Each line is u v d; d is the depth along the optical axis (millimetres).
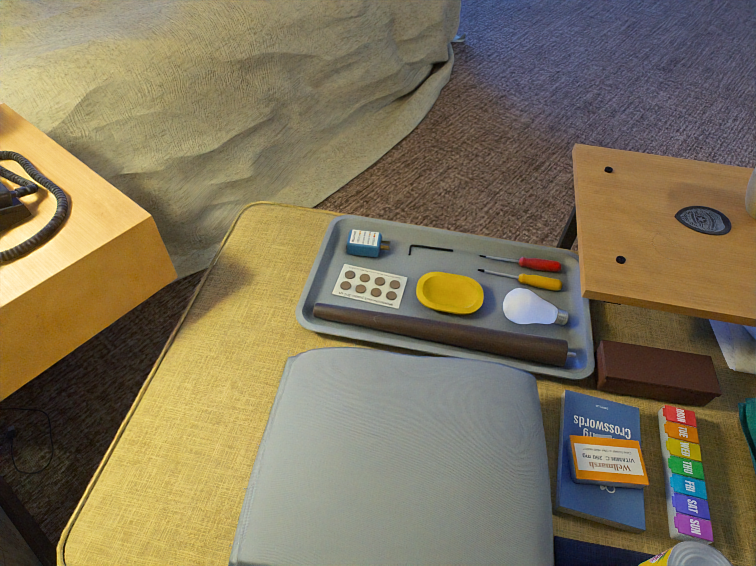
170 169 1352
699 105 2239
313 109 1723
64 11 1264
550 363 798
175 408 766
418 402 664
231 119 1442
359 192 1816
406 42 1906
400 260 956
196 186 1453
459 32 2615
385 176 1875
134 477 702
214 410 764
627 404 786
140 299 827
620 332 870
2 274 679
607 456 688
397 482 600
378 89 1942
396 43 1882
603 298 741
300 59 1532
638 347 793
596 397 765
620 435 728
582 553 645
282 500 604
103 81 1131
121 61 1154
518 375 713
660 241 801
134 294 812
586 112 2180
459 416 647
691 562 550
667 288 740
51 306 703
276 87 1513
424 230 986
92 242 719
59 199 753
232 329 857
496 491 592
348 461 615
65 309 724
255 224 1016
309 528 584
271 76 1475
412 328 819
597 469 677
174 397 778
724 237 810
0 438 1221
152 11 1277
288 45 1462
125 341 1401
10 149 846
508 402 672
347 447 624
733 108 2232
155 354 1378
